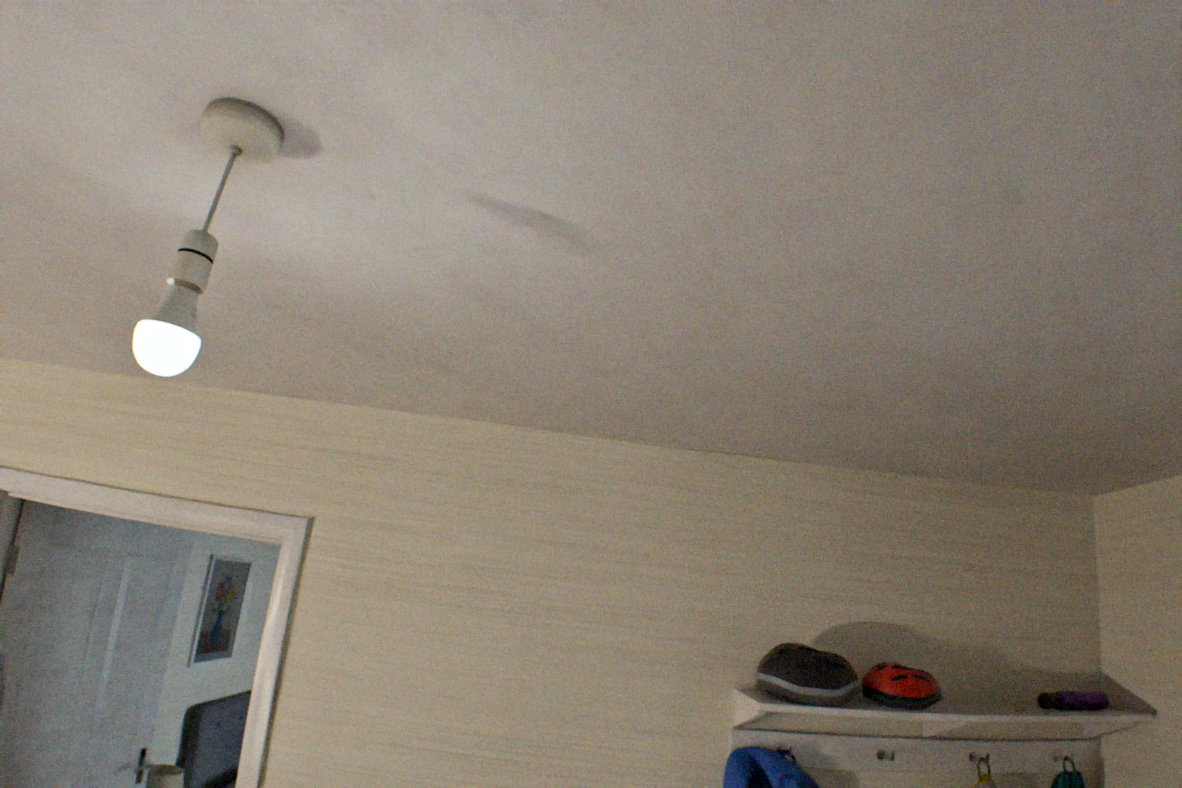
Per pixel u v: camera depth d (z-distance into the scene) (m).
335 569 1.667
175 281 0.593
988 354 1.012
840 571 1.762
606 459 1.807
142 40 0.543
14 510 1.725
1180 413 1.141
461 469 1.769
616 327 1.081
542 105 0.602
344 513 1.711
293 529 1.677
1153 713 1.498
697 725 1.620
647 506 1.776
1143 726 1.522
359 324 1.198
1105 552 1.791
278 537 1.679
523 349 1.229
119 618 2.198
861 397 1.276
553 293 0.985
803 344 1.063
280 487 1.718
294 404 1.788
